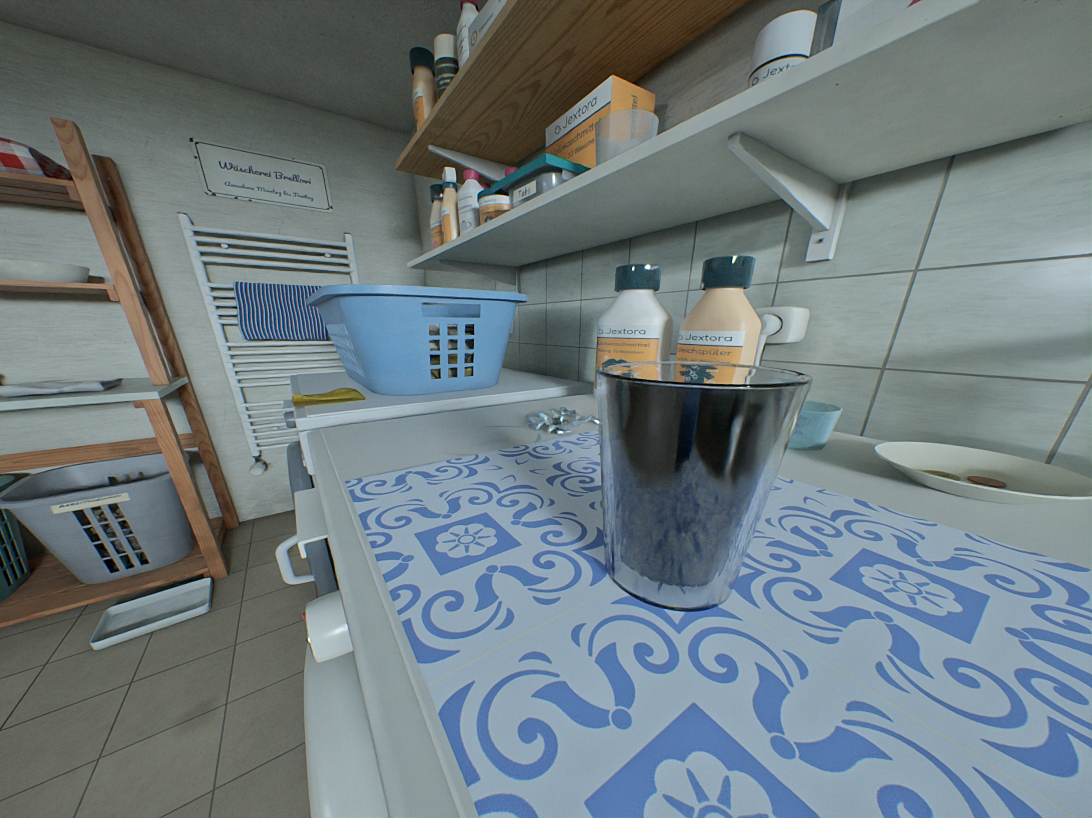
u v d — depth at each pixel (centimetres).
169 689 89.2
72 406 127.6
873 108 29.7
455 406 67.0
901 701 12.9
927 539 22.7
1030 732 11.9
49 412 125.1
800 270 51.7
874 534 23.2
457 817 10.1
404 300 60.6
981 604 17.4
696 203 52.6
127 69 113.6
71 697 87.2
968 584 18.7
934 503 27.5
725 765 11.0
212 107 125.5
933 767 10.9
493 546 21.9
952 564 20.3
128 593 121.2
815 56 25.8
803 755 11.2
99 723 81.5
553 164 54.5
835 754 11.3
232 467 158.2
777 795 10.3
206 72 120.1
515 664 14.3
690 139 34.6
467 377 74.2
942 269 40.8
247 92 128.9
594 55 59.1
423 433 45.4
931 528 23.9
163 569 124.8
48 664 95.7
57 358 122.6
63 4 94.8
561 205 53.5
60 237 115.8
